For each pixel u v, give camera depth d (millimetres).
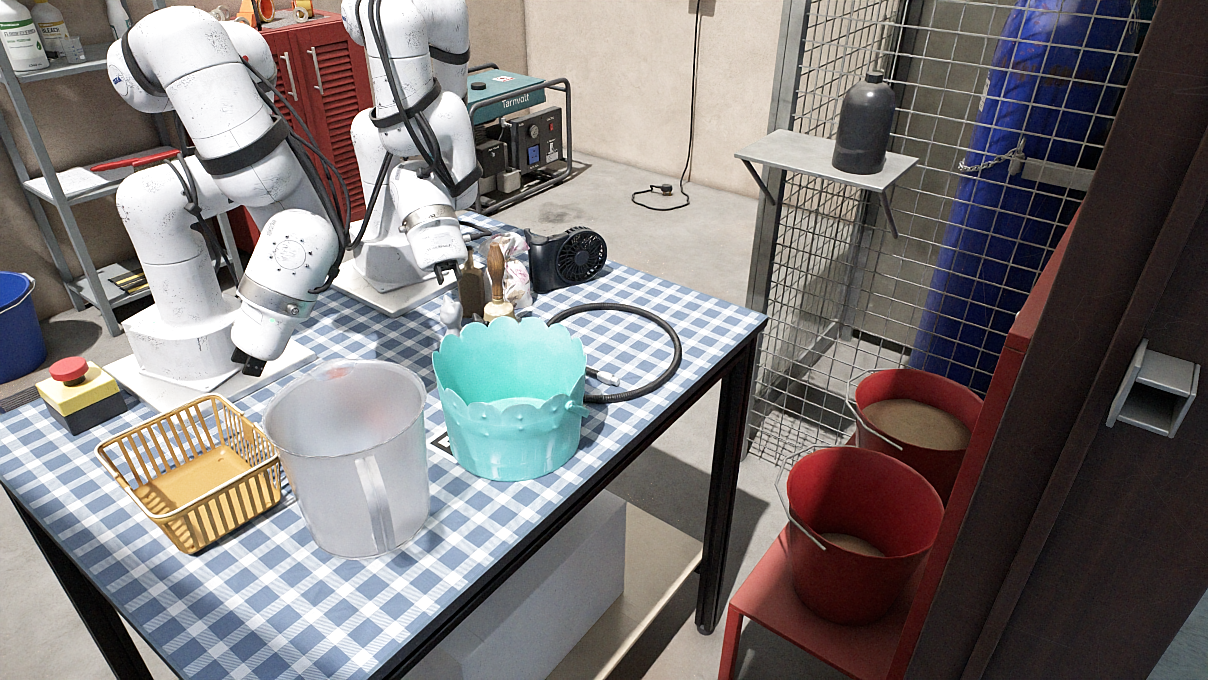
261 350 791
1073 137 1396
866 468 1362
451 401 847
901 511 1338
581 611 1326
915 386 1574
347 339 1149
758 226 1742
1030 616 621
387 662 695
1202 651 1123
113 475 776
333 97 2913
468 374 979
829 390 2396
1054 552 582
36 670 1551
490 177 3568
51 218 2618
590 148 4231
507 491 880
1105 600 574
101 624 1152
